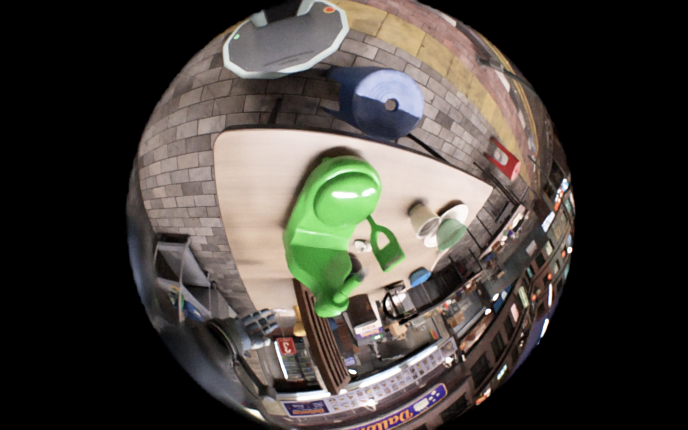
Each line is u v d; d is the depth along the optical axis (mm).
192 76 266
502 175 1993
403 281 740
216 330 122
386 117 517
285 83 638
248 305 2199
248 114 679
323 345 364
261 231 295
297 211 249
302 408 1867
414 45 572
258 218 273
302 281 250
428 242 518
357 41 536
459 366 3451
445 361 3700
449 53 592
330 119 880
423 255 630
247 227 277
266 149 200
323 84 712
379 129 544
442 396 2286
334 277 260
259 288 435
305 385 3361
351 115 500
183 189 742
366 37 519
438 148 1258
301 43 355
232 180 208
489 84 784
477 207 536
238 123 687
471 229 2926
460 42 461
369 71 400
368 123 516
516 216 1139
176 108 348
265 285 431
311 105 784
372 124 524
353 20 400
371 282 637
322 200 220
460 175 367
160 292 609
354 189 219
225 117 622
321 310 227
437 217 346
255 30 200
